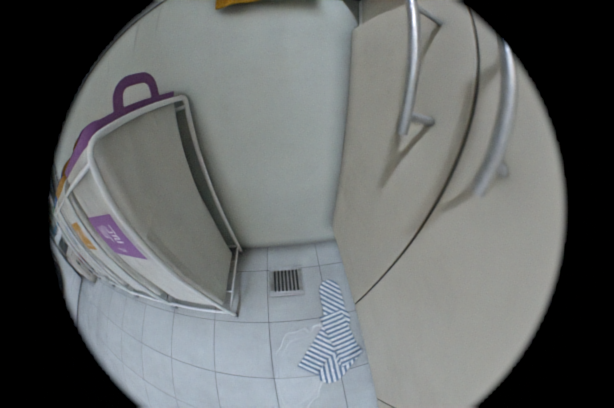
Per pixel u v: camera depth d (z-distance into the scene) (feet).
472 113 0.219
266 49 0.693
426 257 0.490
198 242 1.133
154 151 0.597
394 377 0.494
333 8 0.461
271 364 1.069
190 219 1.035
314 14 0.509
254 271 1.876
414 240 0.566
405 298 0.597
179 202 0.896
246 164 1.309
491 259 0.208
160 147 0.645
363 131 0.902
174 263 0.792
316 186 1.582
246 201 1.583
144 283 1.043
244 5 0.357
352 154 1.133
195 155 1.142
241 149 1.207
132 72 0.349
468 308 0.248
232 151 1.202
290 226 1.933
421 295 0.492
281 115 1.073
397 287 0.672
